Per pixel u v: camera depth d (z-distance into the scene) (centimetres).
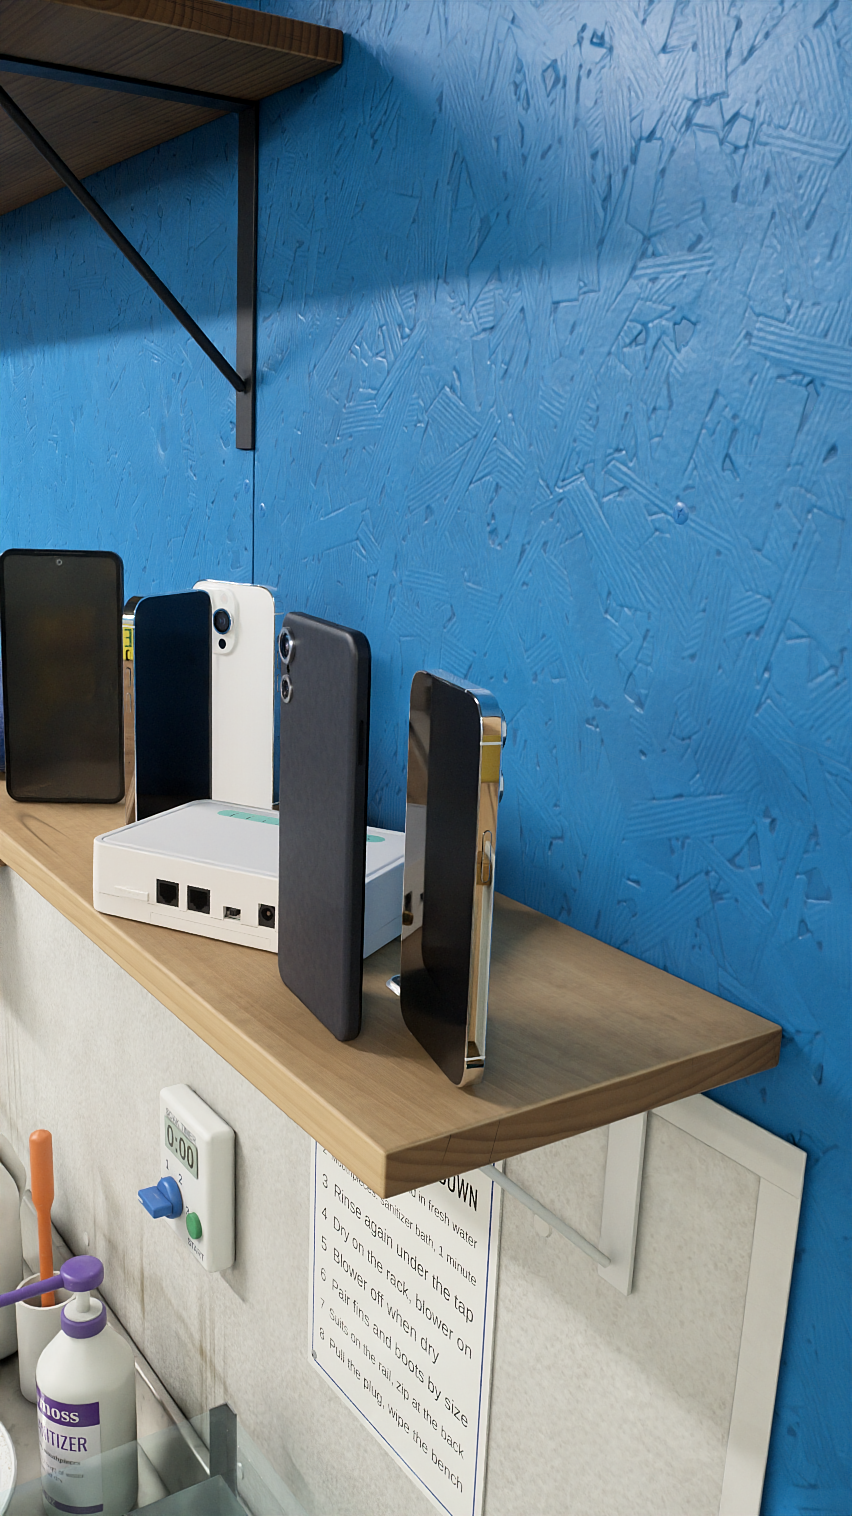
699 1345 59.9
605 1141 64.2
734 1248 57.5
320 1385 93.6
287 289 82.4
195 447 95.9
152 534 104.0
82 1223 137.4
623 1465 65.4
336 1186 87.8
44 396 122.2
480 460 67.6
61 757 83.0
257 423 87.5
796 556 51.3
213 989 55.7
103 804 83.9
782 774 53.0
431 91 67.9
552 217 61.1
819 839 51.8
